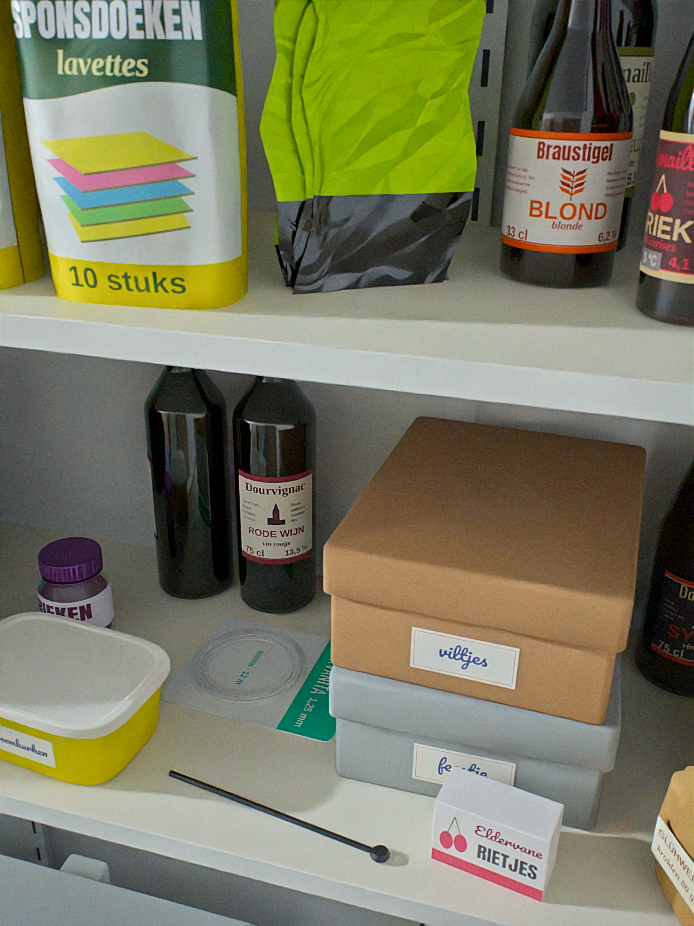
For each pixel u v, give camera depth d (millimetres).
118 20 420
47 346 468
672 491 777
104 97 434
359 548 574
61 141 451
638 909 557
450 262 594
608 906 558
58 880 933
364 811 625
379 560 565
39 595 769
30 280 530
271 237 662
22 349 907
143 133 437
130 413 902
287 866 582
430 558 564
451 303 500
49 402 925
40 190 470
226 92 447
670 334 452
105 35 424
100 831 618
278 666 766
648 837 608
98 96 435
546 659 559
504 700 582
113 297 482
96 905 907
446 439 735
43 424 939
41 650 686
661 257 456
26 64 443
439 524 604
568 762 585
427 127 496
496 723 588
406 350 421
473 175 516
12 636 701
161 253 464
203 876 1165
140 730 664
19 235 516
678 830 536
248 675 755
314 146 484
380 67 476
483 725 591
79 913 899
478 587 549
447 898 562
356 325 457
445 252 534
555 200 511
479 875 575
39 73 441
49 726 611
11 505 997
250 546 809
